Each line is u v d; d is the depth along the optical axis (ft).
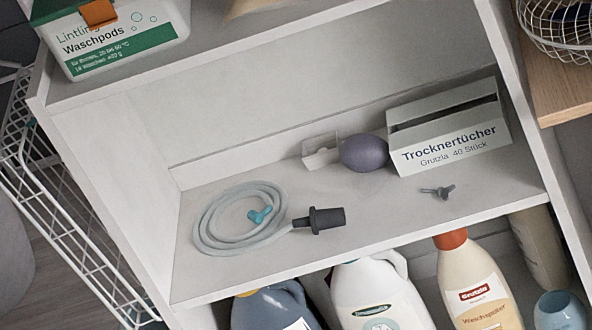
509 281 7.575
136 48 6.045
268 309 7.103
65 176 15.965
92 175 6.380
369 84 7.104
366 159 6.865
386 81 7.093
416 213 6.607
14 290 14.316
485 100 6.902
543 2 6.453
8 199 14.391
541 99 5.906
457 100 6.879
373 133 7.227
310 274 7.321
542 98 5.909
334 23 6.891
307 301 7.678
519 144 6.706
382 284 7.007
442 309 7.608
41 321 14.042
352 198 6.881
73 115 6.386
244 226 7.043
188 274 6.919
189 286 6.843
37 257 14.935
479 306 7.019
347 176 7.033
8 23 15.121
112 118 6.850
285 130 7.253
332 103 7.174
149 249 6.777
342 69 7.051
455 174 6.717
